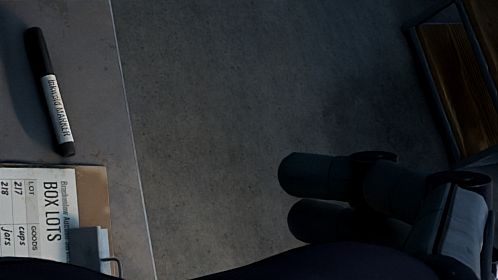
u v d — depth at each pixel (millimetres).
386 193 184
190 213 1603
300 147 1841
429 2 2351
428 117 2146
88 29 759
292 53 1943
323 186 202
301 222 216
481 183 165
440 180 169
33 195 660
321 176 201
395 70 2142
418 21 2171
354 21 2123
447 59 2188
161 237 1545
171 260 1538
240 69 1827
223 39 1832
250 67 1847
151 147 1610
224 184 1678
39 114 696
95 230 667
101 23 770
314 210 216
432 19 2327
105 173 708
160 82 1684
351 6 2139
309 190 205
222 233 1629
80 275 89
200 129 1697
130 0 1722
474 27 2016
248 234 1665
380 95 2069
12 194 650
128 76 1644
